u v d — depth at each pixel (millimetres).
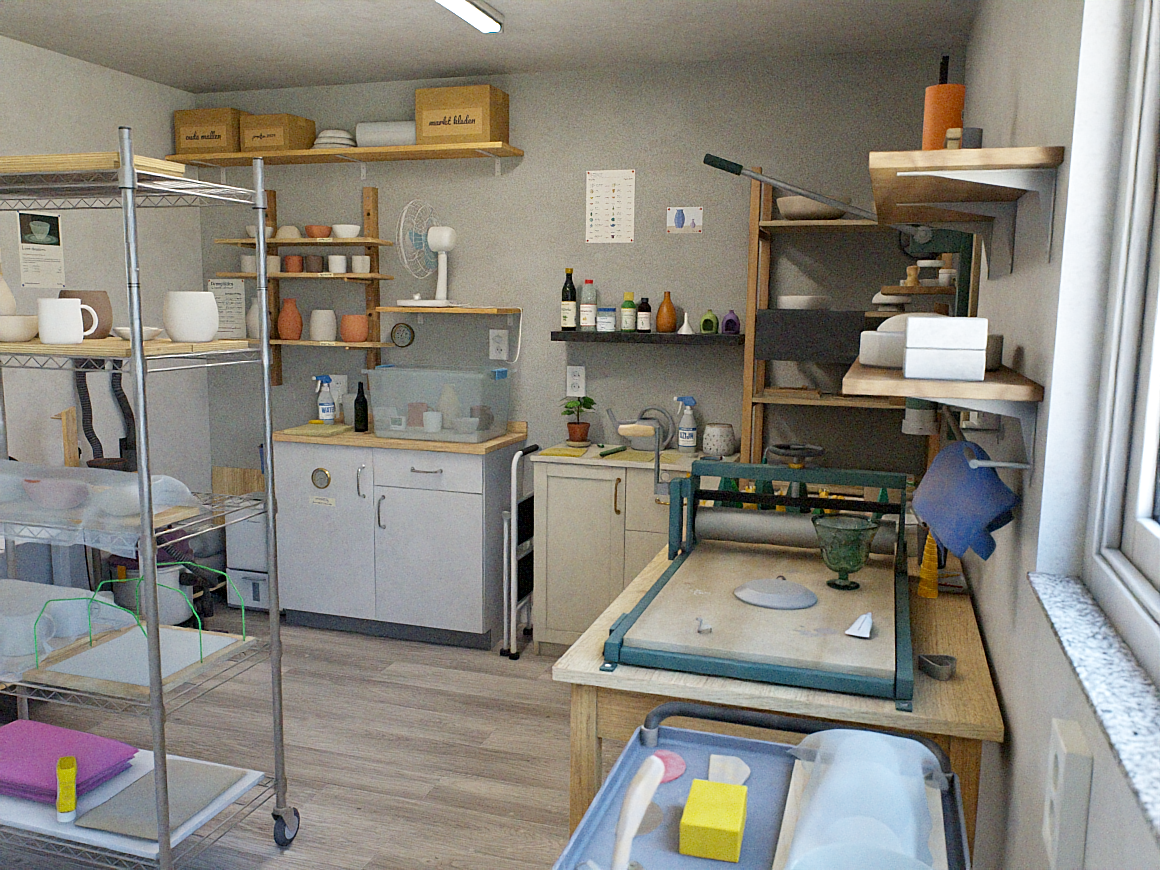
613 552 3811
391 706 3488
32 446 3824
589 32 3444
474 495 3903
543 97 4060
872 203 3484
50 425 3900
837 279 3795
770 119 3790
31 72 3722
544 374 4229
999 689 1603
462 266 4278
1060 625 1085
